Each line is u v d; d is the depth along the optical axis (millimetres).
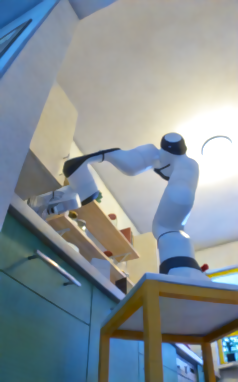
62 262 827
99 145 2569
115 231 2285
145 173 2804
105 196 2855
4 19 1774
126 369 978
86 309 866
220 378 2668
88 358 791
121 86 2143
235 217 3273
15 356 555
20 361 562
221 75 2035
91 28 1827
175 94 2174
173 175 1066
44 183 1473
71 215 1902
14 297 611
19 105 696
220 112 2270
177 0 1671
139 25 1803
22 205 701
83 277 909
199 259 3722
